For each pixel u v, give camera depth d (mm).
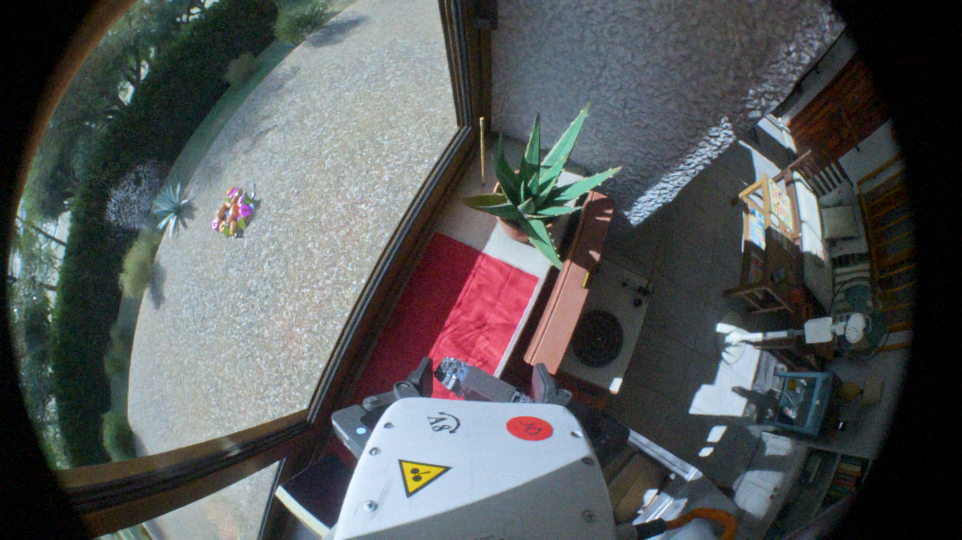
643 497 1043
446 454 84
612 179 536
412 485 68
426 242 539
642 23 201
